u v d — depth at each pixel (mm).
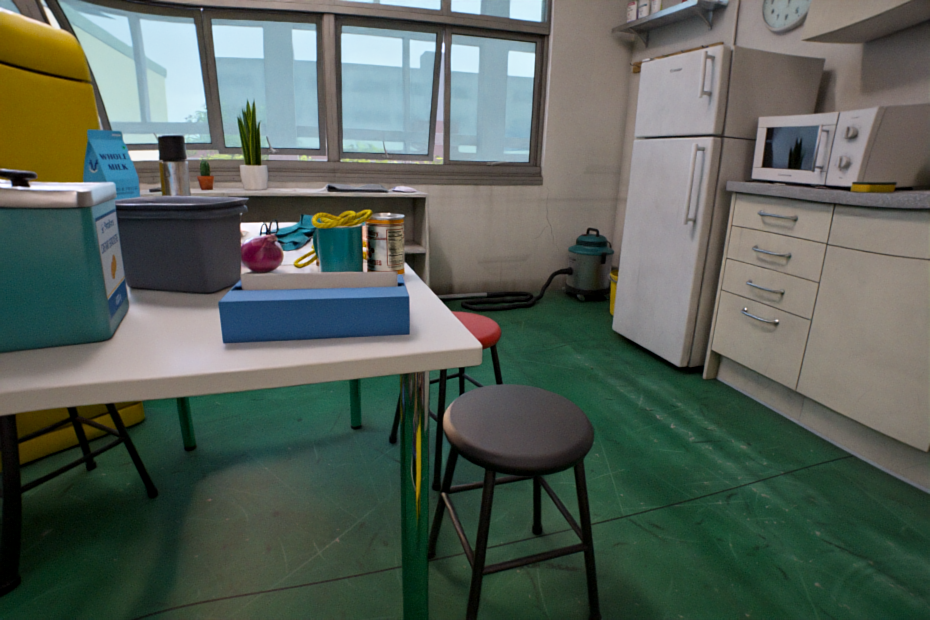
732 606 1063
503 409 1016
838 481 1507
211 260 734
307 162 3037
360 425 1773
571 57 3328
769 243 1882
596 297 3602
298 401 1960
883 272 1479
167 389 474
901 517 1380
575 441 911
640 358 2485
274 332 566
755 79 1988
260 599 1060
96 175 998
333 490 1442
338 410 1897
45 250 501
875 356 1514
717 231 2133
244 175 2705
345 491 1439
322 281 630
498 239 3525
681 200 2201
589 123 3497
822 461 1612
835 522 1330
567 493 1455
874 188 1511
